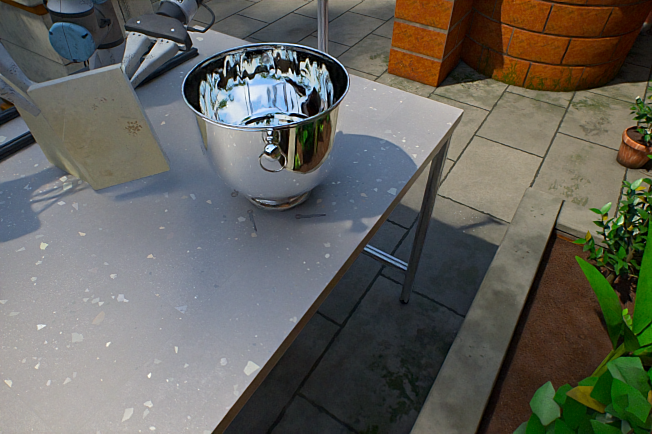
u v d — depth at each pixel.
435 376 1.509
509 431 0.976
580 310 1.193
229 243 0.777
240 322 0.666
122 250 0.765
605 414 0.647
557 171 2.286
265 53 0.812
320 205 0.846
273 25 3.584
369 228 0.804
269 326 0.662
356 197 0.863
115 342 0.642
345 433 1.377
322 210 0.837
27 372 0.610
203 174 0.910
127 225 0.807
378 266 1.843
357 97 1.127
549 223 1.340
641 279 0.848
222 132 0.640
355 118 1.059
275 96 0.875
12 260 0.749
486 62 2.940
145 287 0.711
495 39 2.820
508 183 2.218
